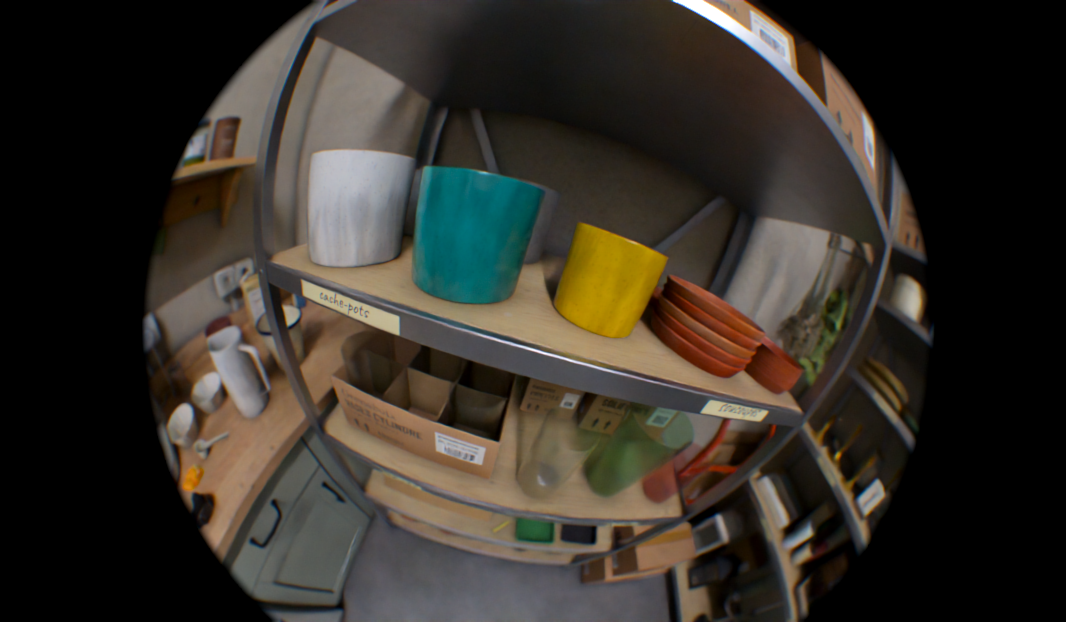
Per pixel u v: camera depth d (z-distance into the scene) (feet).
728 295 1.955
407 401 1.548
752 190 1.024
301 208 1.784
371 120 1.381
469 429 1.651
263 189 0.387
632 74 0.562
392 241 0.818
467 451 1.196
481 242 0.616
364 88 1.168
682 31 0.220
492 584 2.133
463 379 1.658
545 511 1.241
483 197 0.548
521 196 0.594
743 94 0.342
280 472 0.810
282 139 1.034
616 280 0.682
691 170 1.334
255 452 0.651
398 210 0.770
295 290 0.587
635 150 1.487
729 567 1.568
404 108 1.357
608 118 1.084
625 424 1.907
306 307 2.069
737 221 1.555
